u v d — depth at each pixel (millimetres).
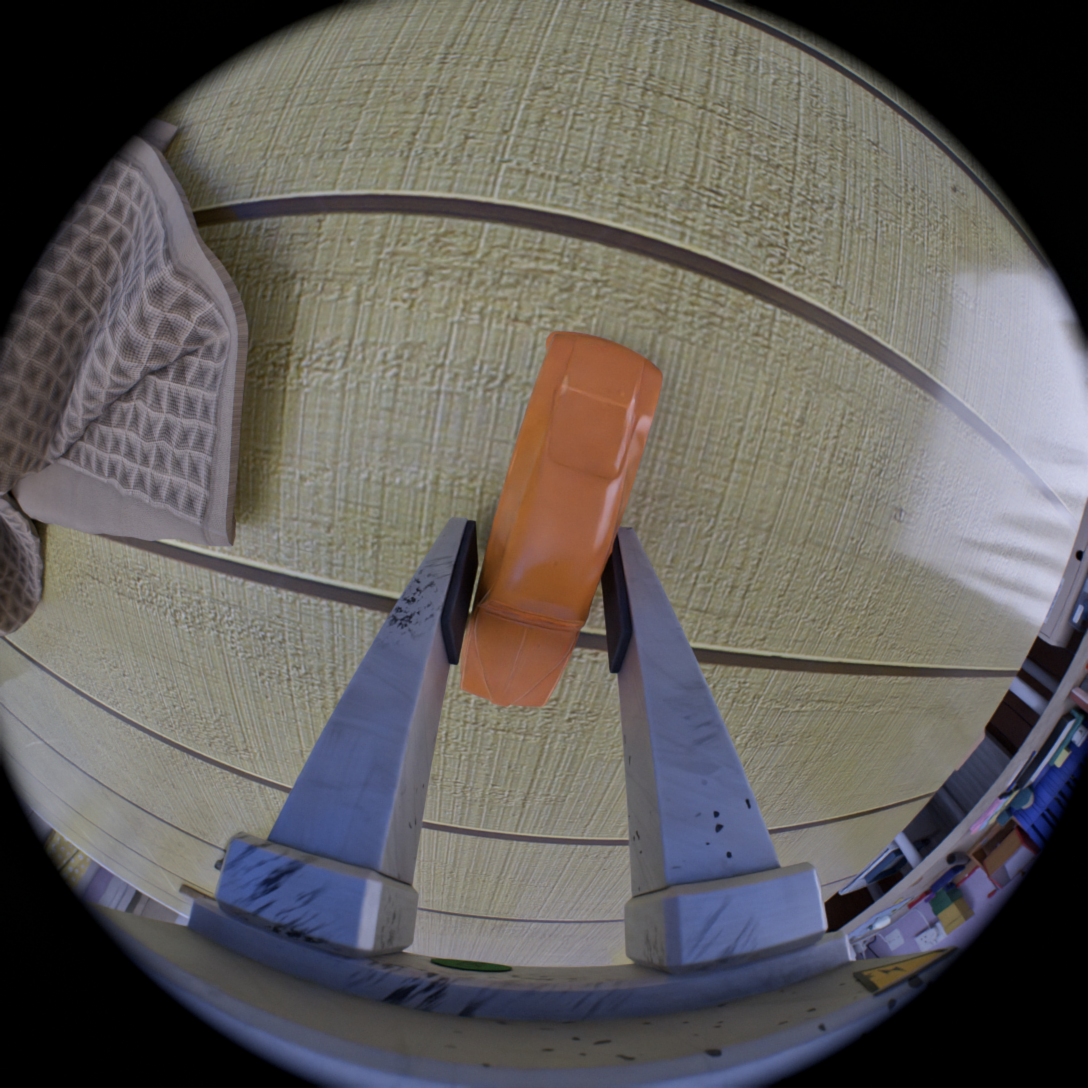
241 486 103
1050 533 122
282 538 109
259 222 76
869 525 115
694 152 76
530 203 82
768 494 110
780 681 135
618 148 76
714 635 126
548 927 208
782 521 113
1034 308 81
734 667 131
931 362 95
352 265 85
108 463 88
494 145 75
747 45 57
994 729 871
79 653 124
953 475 110
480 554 113
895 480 110
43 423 70
